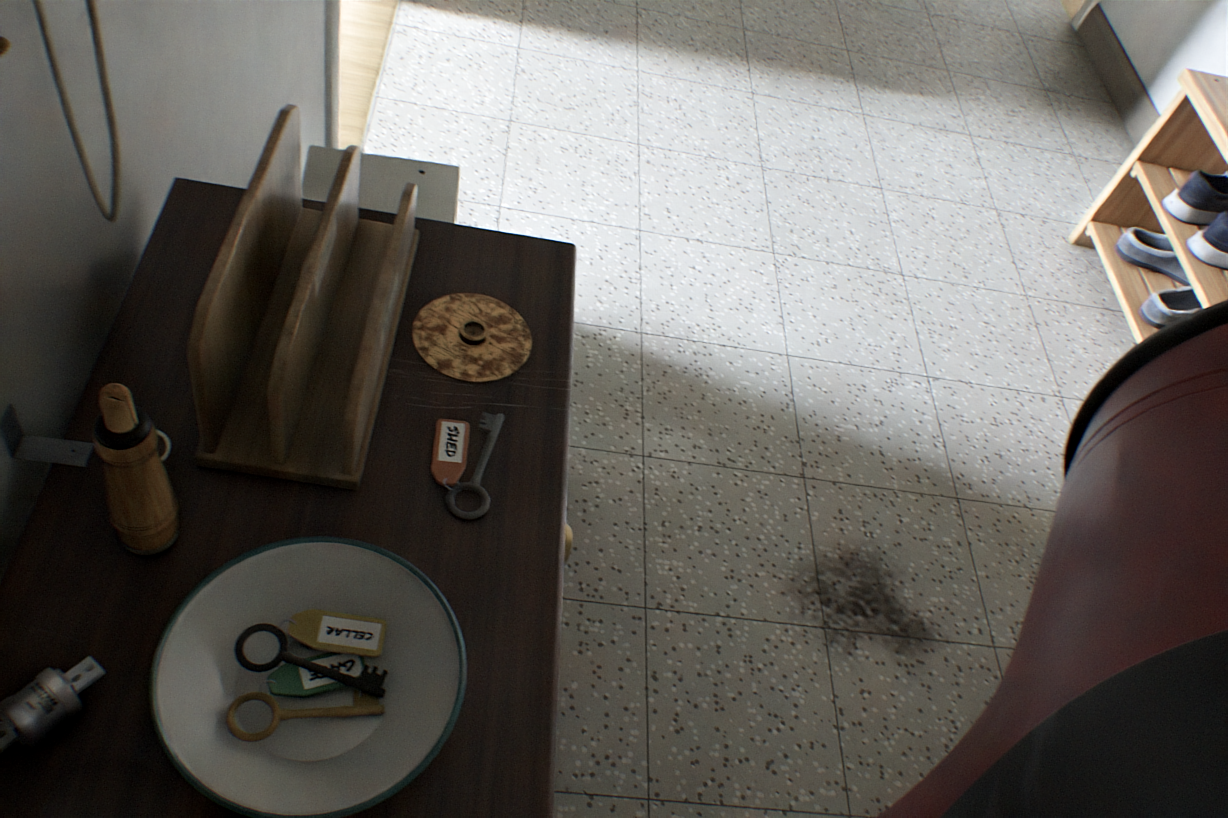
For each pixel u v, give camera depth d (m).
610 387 1.898
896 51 2.900
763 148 2.472
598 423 1.839
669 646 1.592
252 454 0.663
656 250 2.162
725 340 2.038
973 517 1.886
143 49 0.774
